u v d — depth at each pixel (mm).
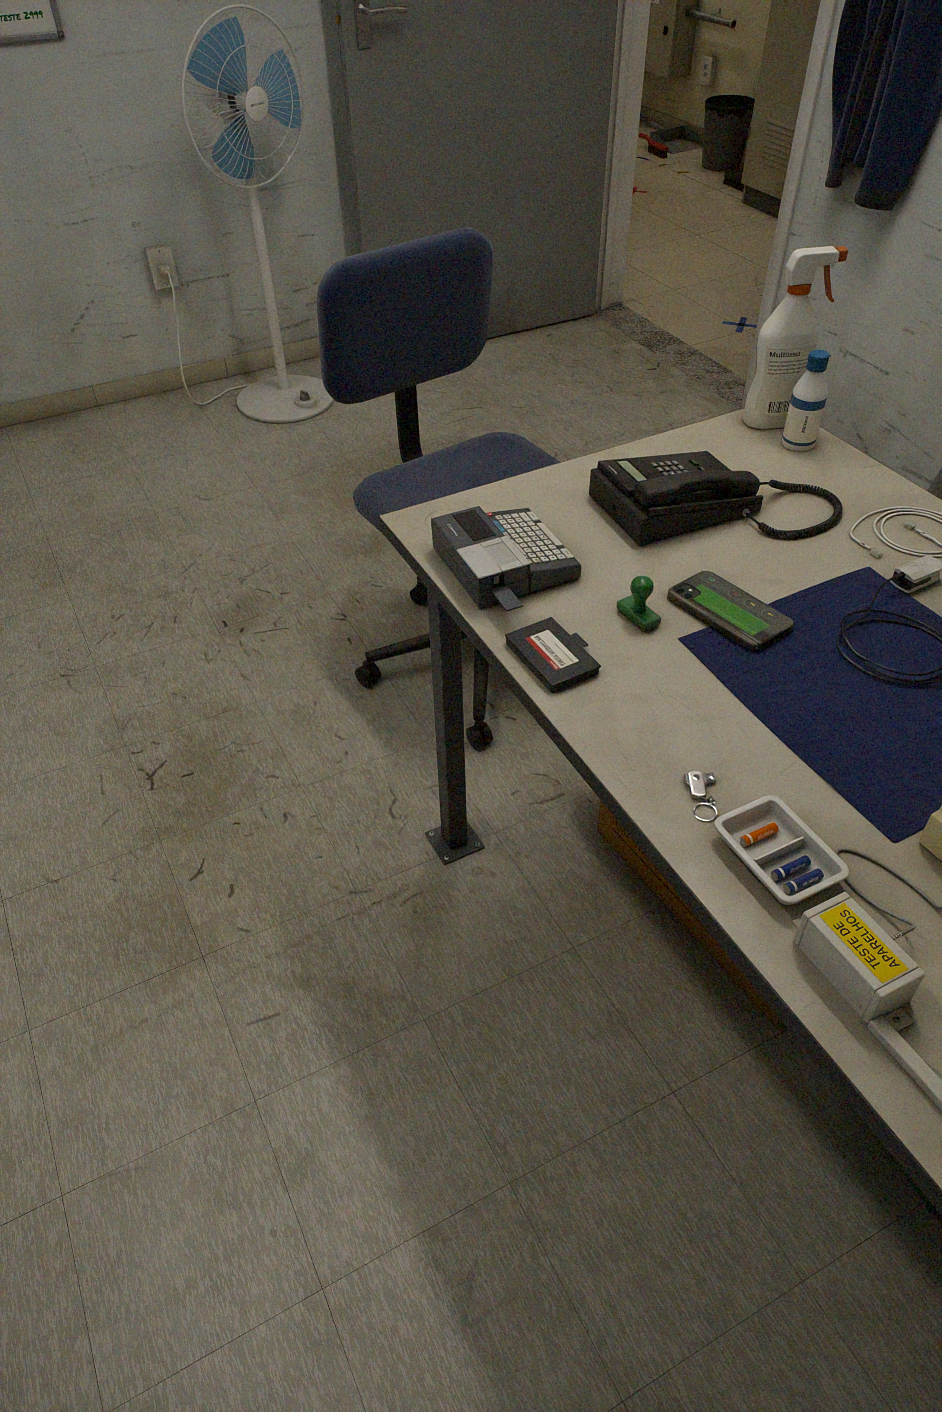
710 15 4959
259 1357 1339
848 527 1423
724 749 1111
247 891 1884
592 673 1198
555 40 3109
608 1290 1386
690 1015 1681
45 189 2896
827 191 2645
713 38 5070
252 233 3228
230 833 1987
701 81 5186
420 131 3100
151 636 2445
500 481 1535
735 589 1302
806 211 2728
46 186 2892
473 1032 1666
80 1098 1600
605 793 1074
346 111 3005
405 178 3167
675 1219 1450
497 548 1322
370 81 2953
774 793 1062
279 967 1763
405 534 1434
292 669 2345
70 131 2839
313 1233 1446
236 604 2532
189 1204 1479
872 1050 851
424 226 3289
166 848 1963
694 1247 1424
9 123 2765
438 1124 1556
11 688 2316
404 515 1471
